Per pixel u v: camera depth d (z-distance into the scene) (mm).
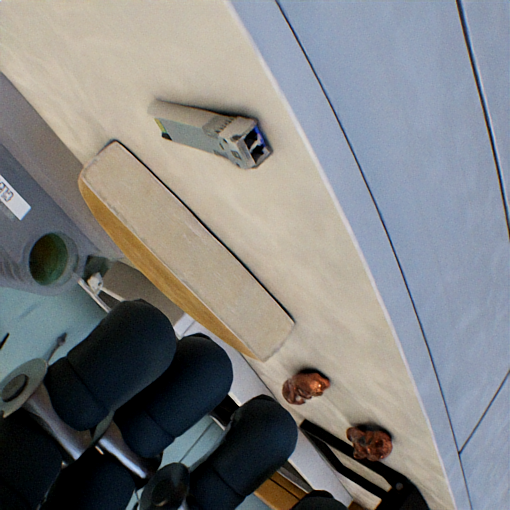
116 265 502
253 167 177
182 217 279
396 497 426
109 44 184
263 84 151
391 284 220
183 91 183
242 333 300
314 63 155
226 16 132
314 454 611
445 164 218
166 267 281
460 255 253
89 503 108
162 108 196
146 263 308
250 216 239
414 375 261
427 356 263
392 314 228
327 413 438
